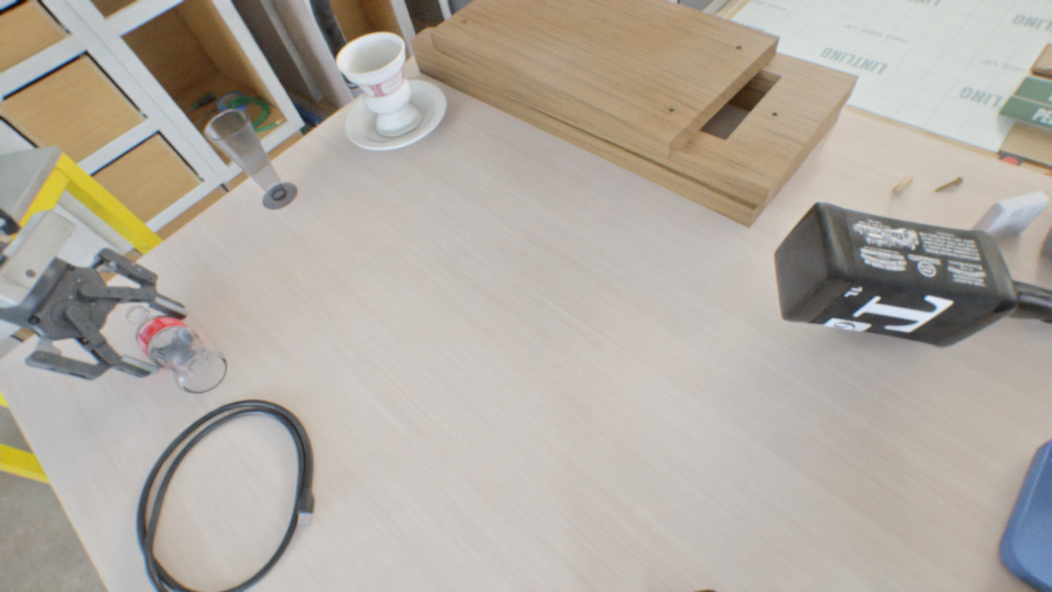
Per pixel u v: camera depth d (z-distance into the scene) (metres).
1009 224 0.553
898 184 0.619
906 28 2.152
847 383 0.512
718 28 0.694
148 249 1.161
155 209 1.890
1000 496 0.444
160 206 1.898
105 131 1.669
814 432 0.492
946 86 1.951
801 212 0.626
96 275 0.577
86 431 0.607
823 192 0.637
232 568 0.503
